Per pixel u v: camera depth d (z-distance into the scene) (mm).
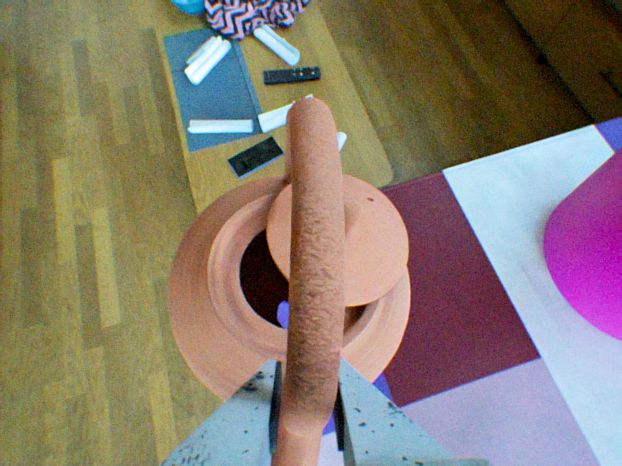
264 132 1006
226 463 81
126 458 1084
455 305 494
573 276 455
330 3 1802
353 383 116
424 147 1476
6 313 1253
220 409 102
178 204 1399
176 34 1154
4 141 1522
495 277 508
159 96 1600
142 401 1140
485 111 1538
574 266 448
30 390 1160
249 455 84
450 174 571
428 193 560
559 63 1479
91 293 1273
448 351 472
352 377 120
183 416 1122
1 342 1217
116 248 1335
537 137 1484
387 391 456
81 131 1536
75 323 1235
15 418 1131
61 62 1683
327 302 93
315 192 99
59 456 1090
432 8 1775
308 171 102
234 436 90
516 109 1539
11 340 1219
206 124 986
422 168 1440
